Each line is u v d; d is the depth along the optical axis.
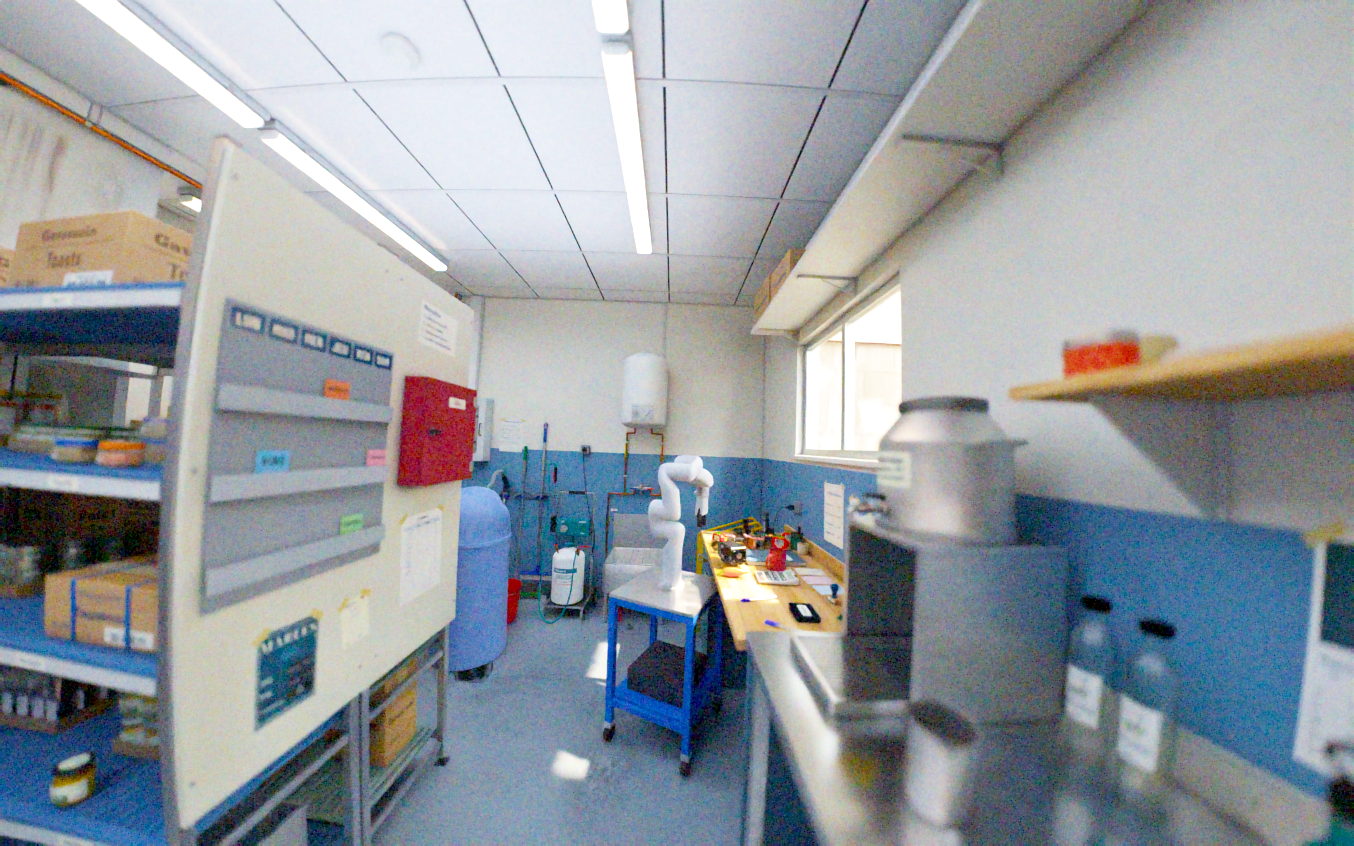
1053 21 0.565
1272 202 0.398
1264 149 0.400
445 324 1.322
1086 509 0.645
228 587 0.634
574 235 2.250
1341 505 0.339
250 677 0.680
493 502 2.194
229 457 0.647
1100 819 0.416
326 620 0.864
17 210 1.024
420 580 1.225
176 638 0.561
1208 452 0.460
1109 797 0.446
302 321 0.787
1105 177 0.613
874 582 0.901
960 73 0.682
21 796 0.575
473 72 1.194
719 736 1.618
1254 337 0.308
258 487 0.691
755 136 1.443
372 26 1.027
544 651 2.252
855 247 1.357
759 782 0.884
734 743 1.578
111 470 0.585
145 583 0.637
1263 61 0.390
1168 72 0.501
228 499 0.636
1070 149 0.675
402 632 1.137
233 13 0.948
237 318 0.649
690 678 1.418
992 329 0.879
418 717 1.621
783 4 0.968
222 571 0.624
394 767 1.188
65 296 0.598
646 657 1.722
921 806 0.445
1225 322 0.454
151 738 0.725
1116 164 0.593
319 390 0.834
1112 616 0.585
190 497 0.587
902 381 1.249
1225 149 0.442
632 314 3.247
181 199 1.712
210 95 1.139
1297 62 0.360
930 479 0.696
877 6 0.951
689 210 1.945
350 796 0.938
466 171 1.682
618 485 3.160
